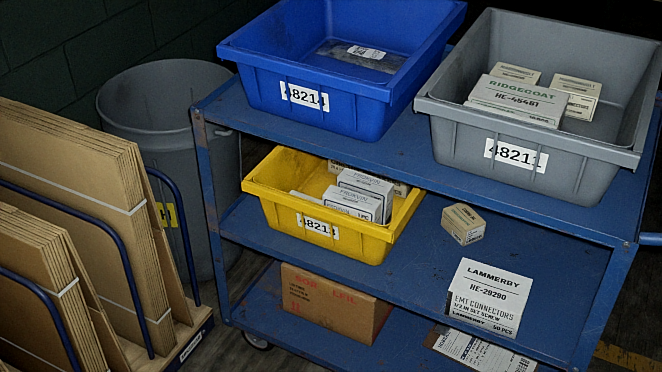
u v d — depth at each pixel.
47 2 1.925
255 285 2.095
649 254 2.461
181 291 1.930
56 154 1.596
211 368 2.045
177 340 2.019
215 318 2.202
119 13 2.203
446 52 1.769
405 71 1.337
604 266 1.656
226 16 2.773
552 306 1.550
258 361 2.067
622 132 1.373
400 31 1.720
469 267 1.532
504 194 1.291
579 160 1.189
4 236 1.443
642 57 1.475
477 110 1.223
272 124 1.483
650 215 2.638
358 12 1.751
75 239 1.800
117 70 2.275
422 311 1.525
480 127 1.222
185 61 2.214
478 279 1.504
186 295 2.282
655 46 1.444
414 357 1.880
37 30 1.922
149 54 2.401
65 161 1.595
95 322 1.715
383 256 1.625
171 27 2.469
